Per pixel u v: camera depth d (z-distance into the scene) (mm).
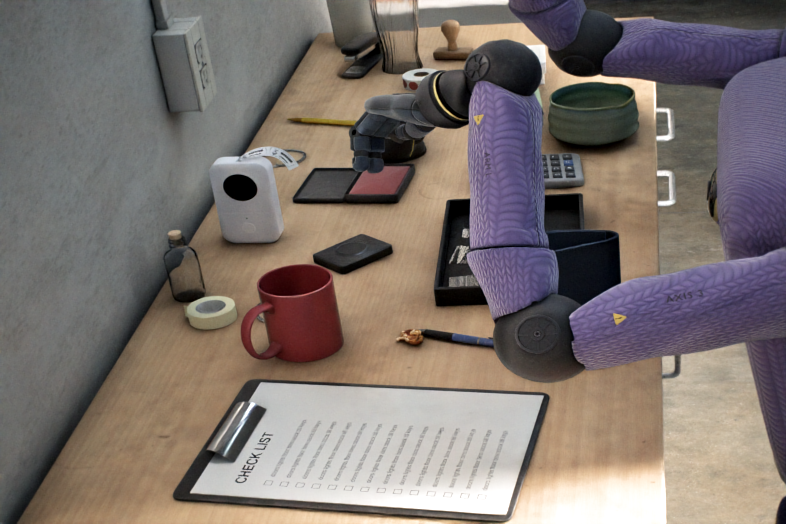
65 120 1566
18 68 1454
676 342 1272
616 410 1465
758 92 1523
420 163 2088
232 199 1864
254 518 1361
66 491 1432
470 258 1337
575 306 1308
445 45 2555
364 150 1517
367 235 1863
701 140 4071
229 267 1845
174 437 1500
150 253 1815
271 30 2415
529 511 1330
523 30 2588
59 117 1550
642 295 1274
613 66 1750
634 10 5186
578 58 1751
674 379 2973
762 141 1406
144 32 1815
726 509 2573
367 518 1344
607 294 1290
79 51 1609
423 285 1749
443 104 1403
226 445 1453
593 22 1746
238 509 1377
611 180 1970
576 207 1891
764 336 1271
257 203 1863
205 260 1870
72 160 1581
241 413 1501
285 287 1643
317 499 1372
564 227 1846
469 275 1753
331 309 1596
